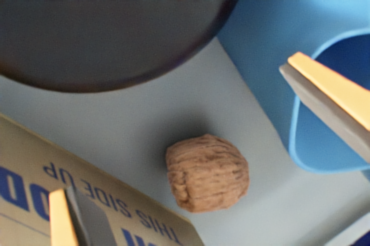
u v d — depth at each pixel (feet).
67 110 1.008
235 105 1.093
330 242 1.301
